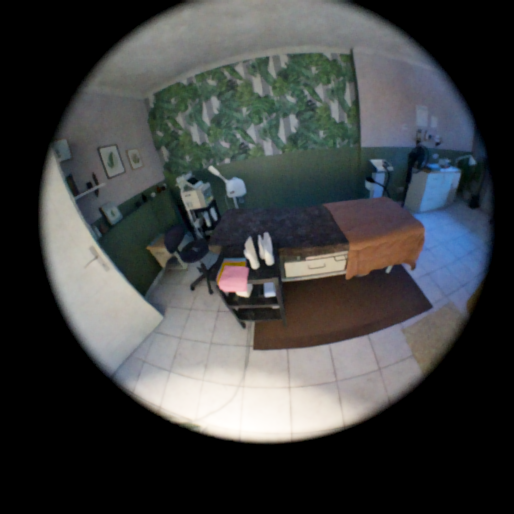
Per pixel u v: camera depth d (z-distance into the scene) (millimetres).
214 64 1484
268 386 686
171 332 1087
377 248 1009
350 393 531
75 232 582
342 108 1781
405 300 972
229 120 1920
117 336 747
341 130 1942
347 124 1890
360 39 1019
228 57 1416
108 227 1207
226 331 1109
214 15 637
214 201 1968
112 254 1134
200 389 657
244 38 1072
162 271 1846
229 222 1389
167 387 626
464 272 869
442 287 893
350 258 1056
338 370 697
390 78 1383
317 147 2089
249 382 720
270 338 1017
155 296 1483
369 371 618
